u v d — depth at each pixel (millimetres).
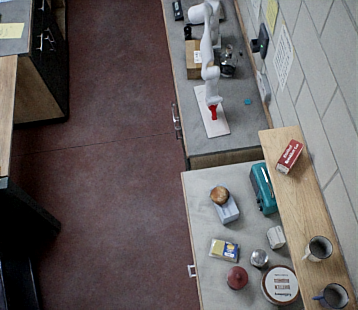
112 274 2841
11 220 2662
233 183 2153
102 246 2942
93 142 3371
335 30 1287
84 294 2787
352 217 1372
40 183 3215
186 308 2706
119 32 3959
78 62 3802
